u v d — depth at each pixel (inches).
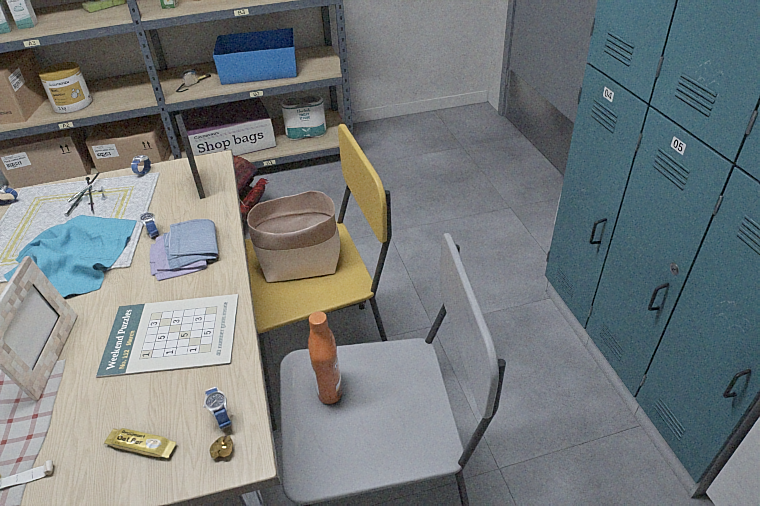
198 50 113.39
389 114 133.82
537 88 114.35
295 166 119.03
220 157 66.06
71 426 38.54
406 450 48.13
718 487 56.47
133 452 36.87
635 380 66.83
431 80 131.68
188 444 37.22
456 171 115.00
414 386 53.21
